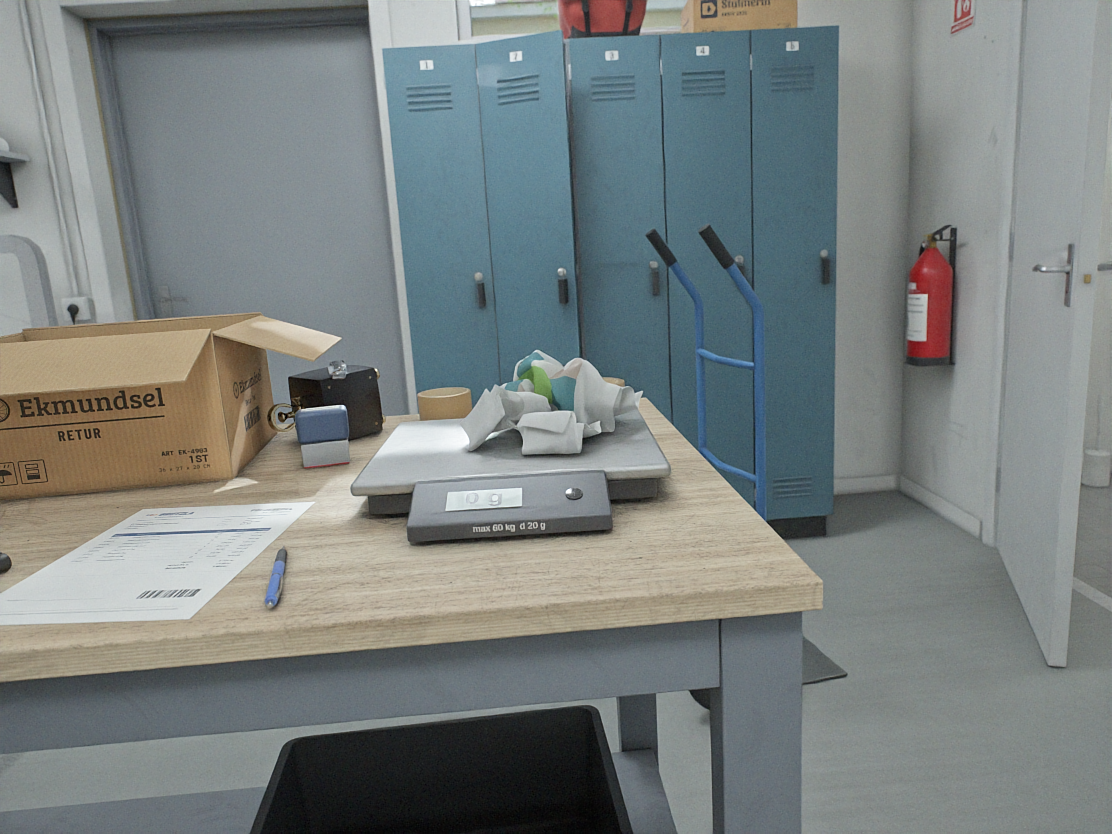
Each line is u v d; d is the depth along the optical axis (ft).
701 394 7.324
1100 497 10.778
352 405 4.022
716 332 9.260
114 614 2.191
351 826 4.238
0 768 6.364
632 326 9.181
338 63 10.746
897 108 10.522
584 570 2.289
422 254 8.863
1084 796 5.321
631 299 9.117
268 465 3.678
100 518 3.050
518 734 4.255
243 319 4.188
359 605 2.154
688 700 6.698
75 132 9.889
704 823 5.294
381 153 10.922
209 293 11.245
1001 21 8.560
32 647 2.030
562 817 4.348
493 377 9.196
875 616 7.921
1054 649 6.788
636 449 2.971
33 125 9.880
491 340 9.108
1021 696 6.462
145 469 3.425
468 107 8.582
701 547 2.402
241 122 10.817
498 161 8.650
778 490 9.699
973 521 9.719
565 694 2.195
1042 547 7.103
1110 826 5.049
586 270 9.017
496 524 2.535
